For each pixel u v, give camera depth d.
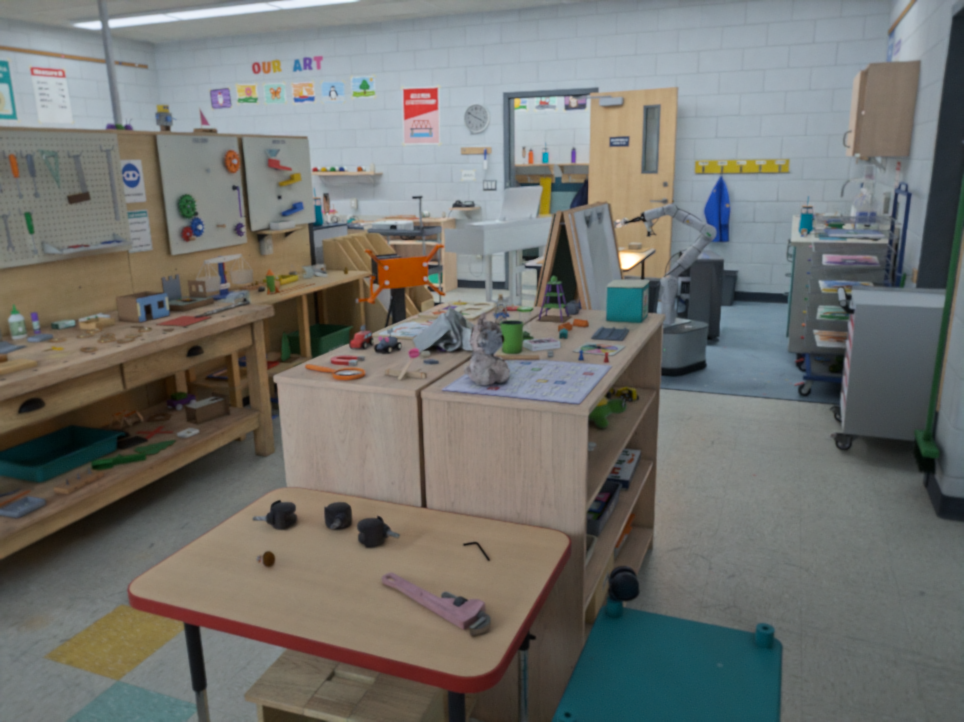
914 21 5.043
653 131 7.580
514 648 1.337
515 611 1.423
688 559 2.805
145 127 9.506
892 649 2.277
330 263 5.243
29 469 2.967
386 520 1.793
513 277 6.916
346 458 1.973
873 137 4.806
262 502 1.900
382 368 2.038
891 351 3.574
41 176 3.246
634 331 2.409
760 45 7.047
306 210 5.034
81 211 3.440
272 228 4.674
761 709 1.304
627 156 7.555
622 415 2.455
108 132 3.570
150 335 3.134
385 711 1.516
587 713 1.303
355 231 8.432
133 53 9.248
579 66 7.690
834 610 2.476
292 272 4.872
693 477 3.515
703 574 2.703
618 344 2.247
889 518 3.088
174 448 3.314
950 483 3.034
